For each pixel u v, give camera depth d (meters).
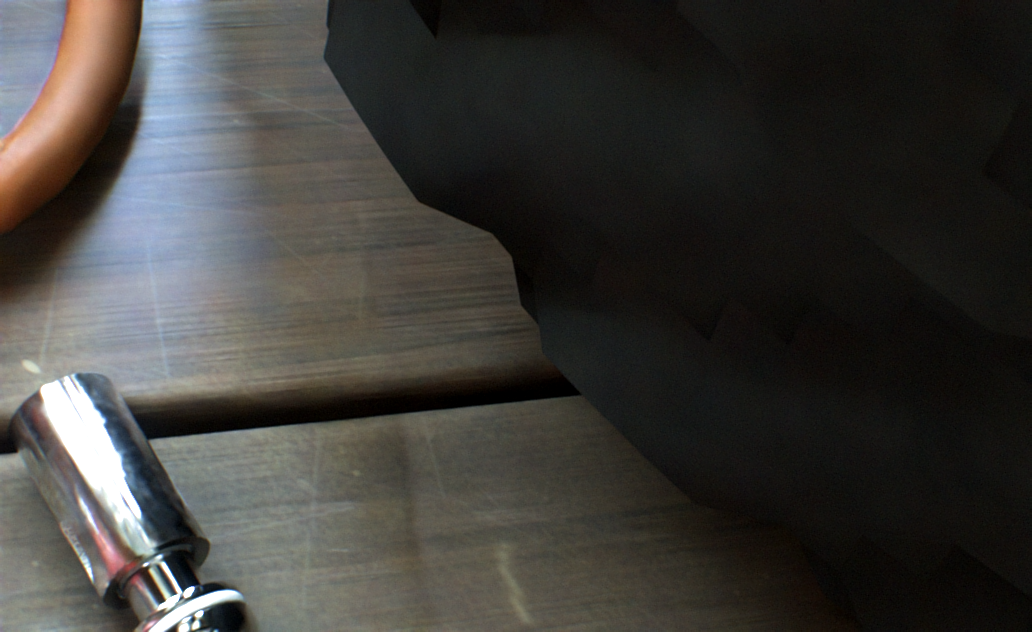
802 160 0.128
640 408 0.163
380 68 0.177
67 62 0.208
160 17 0.227
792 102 0.125
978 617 0.152
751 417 0.152
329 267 0.210
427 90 0.170
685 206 0.141
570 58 0.148
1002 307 0.124
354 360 0.204
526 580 0.192
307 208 0.214
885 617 0.159
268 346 0.203
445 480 0.197
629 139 0.144
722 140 0.134
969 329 0.130
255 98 0.222
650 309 0.160
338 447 0.197
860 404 0.142
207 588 0.174
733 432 0.154
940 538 0.146
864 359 0.142
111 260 0.206
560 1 0.149
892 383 0.140
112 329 0.201
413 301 0.209
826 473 0.148
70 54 0.208
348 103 0.224
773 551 0.198
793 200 0.131
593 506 0.198
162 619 0.172
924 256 0.126
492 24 0.161
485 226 0.177
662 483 0.201
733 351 0.155
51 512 0.188
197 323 0.203
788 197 0.131
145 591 0.175
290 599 0.187
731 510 0.163
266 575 0.188
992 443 0.134
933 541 0.151
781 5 0.121
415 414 0.202
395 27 0.175
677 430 0.161
